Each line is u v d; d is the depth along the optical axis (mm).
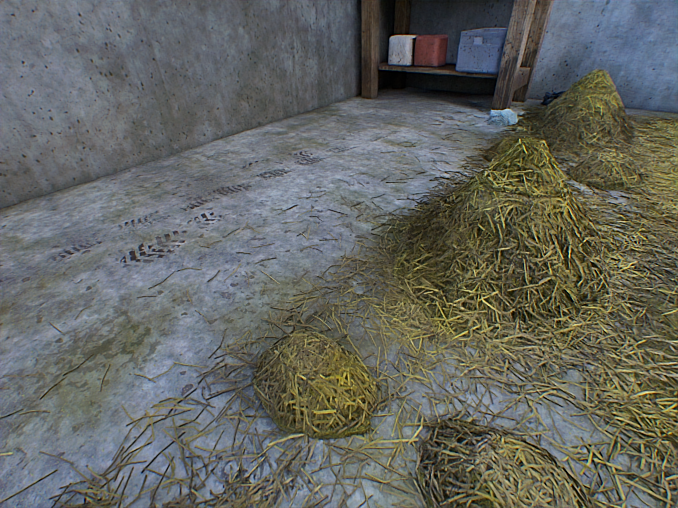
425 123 1830
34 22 1064
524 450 400
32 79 1104
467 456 404
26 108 1116
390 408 528
